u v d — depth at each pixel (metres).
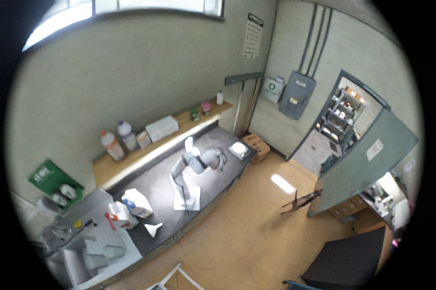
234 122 1.989
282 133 2.133
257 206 1.638
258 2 0.699
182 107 0.986
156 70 0.626
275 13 0.978
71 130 0.362
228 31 0.791
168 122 0.785
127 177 0.858
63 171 0.362
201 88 1.020
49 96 0.183
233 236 1.309
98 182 0.467
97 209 0.642
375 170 0.490
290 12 0.830
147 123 0.803
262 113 2.256
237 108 1.784
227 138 1.417
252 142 2.244
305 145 2.717
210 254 1.114
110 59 0.376
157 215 0.750
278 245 1.155
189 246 1.174
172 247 1.132
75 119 0.365
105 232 0.533
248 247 1.183
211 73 0.993
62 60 0.167
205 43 0.741
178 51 0.645
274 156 2.397
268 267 0.927
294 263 0.890
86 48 0.239
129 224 0.576
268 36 1.235
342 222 1.146
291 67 1.385
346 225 1.066
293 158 2.374
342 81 2.095
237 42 0.952
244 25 0.846
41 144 0.197
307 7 0.614
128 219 0.560
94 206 0.637
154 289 0.292
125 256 0.454
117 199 0.767
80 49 0.217
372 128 0.716
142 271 0.775
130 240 0.557
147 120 0.790
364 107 1.613
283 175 2.055
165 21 0.441
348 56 0.647
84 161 0.495
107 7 0.187
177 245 1.163
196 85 0.956
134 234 0.600
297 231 1.266
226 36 0.818
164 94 0.781
